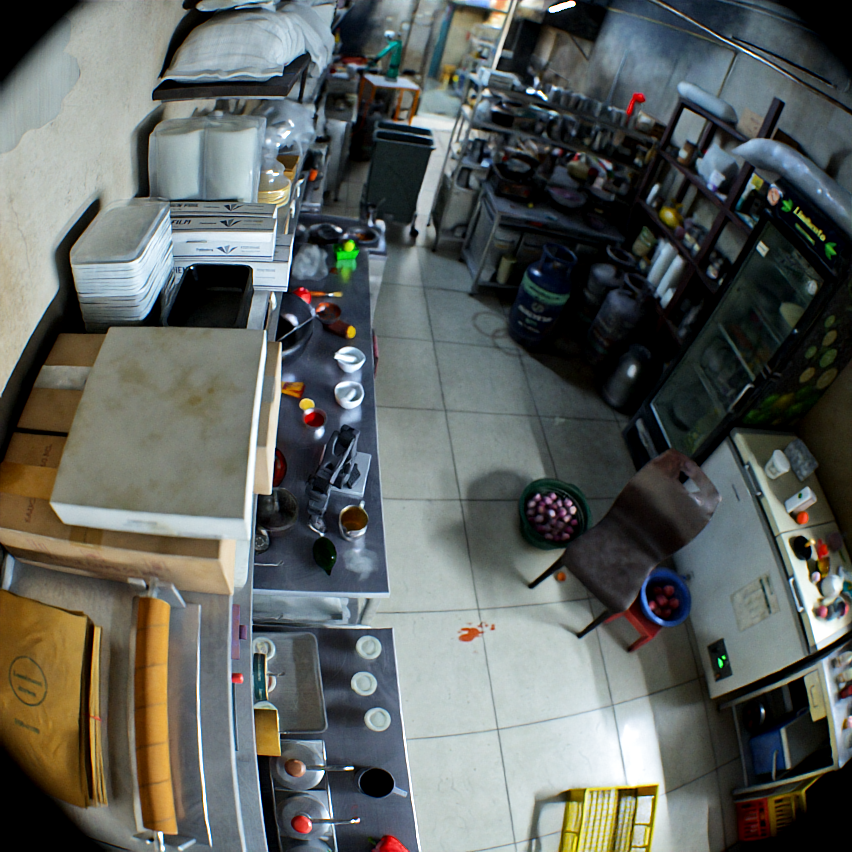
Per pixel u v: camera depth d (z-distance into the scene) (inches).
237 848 14.57
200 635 21.64
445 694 76.16
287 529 53.23
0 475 18.62
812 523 74.16
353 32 217.93
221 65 33.40
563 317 154.48
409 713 72.68
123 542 19.18
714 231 102.33
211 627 22.10
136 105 30.17
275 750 28.93
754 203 98.07
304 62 44.34
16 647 14.81
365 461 62.39
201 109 49.61
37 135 17.26
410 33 219.49
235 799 16.48
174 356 24.26
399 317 135.70
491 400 123.23
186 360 24.28
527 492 98.56
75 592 20.56
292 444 62.23
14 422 21.29
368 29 217.65
